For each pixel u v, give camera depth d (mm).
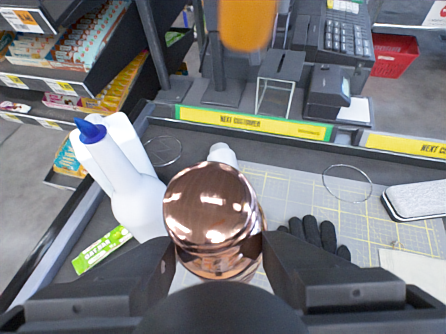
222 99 680
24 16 464
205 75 754
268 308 61
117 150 260
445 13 1498
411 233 440
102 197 526
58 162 1202
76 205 493
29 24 479
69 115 773
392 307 83
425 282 391
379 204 476
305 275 90
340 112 621
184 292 67
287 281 105
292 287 98
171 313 59
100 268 118
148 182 321
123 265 120
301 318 75
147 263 121
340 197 490
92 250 438
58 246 445
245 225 123
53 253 438
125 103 733
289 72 556
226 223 121
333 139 553
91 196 504
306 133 563
